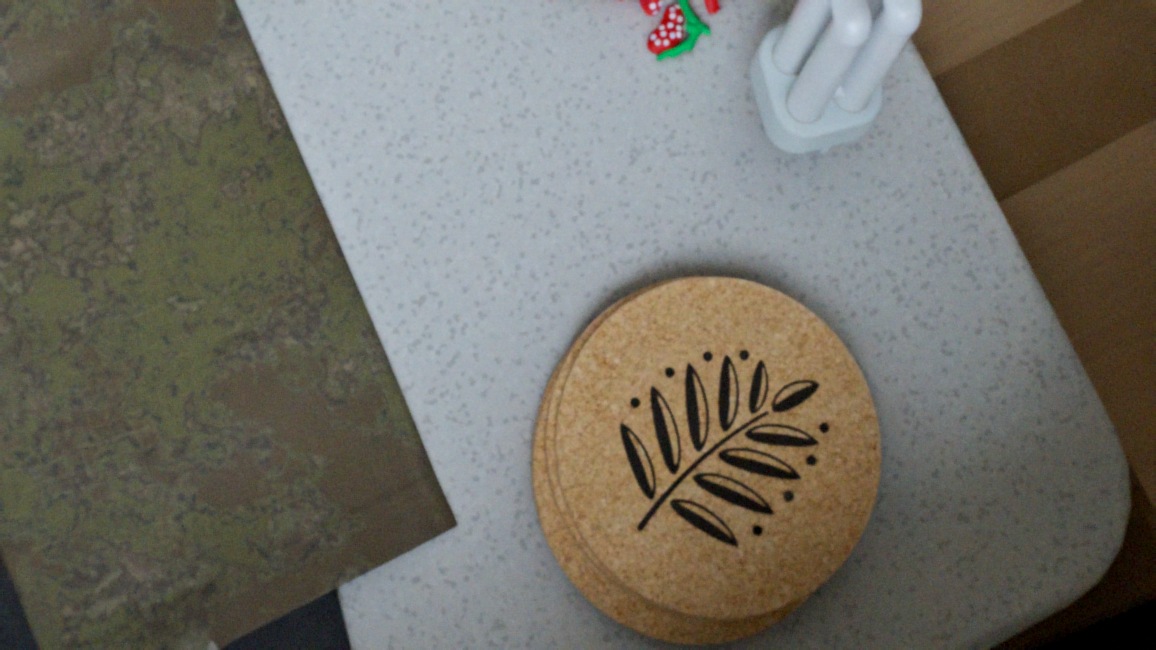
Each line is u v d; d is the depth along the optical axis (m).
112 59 0.696
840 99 0.684
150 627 0.655
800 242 0.715
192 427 0.672
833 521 0.676
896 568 0.693
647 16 0.726
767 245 0.713
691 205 0.713
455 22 0.718
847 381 0.687
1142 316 0.810
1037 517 0.703
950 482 0.702
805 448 0.681
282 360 0.681
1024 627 0.699
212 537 0.664
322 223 0.694
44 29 0.689
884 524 0.696
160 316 0.679
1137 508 0.799
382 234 0.698
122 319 0.677
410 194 0.702
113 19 0.699
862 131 0.696
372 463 0.678
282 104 0.704
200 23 0.703
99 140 0.689
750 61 0.727
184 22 0.702
